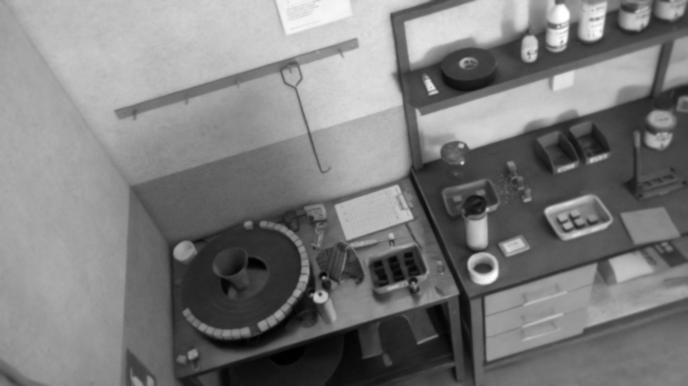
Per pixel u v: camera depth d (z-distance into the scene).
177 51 1.985
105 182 2.110
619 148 2.427
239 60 2.058
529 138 2.565
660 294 2.635
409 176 2.651
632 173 2.329
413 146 2.469
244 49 2.032
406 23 2.095
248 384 2.719
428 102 2.059
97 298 1.775
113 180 2.193
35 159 1.651
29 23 1.815
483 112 2.451
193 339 2.302
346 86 2.232
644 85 2.539
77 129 2.003
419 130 2.446
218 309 2.307
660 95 2.569
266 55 2.067
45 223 1.600
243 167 2.406
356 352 2.728
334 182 2.577
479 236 2.145
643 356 2.678
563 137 2.440
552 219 2.257
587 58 2.032
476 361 2.532
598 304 2.661
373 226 2.495
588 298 2.370
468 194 2.422
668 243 2.789
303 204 2.633
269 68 2.099
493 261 2.130
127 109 2.094
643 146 2.409
